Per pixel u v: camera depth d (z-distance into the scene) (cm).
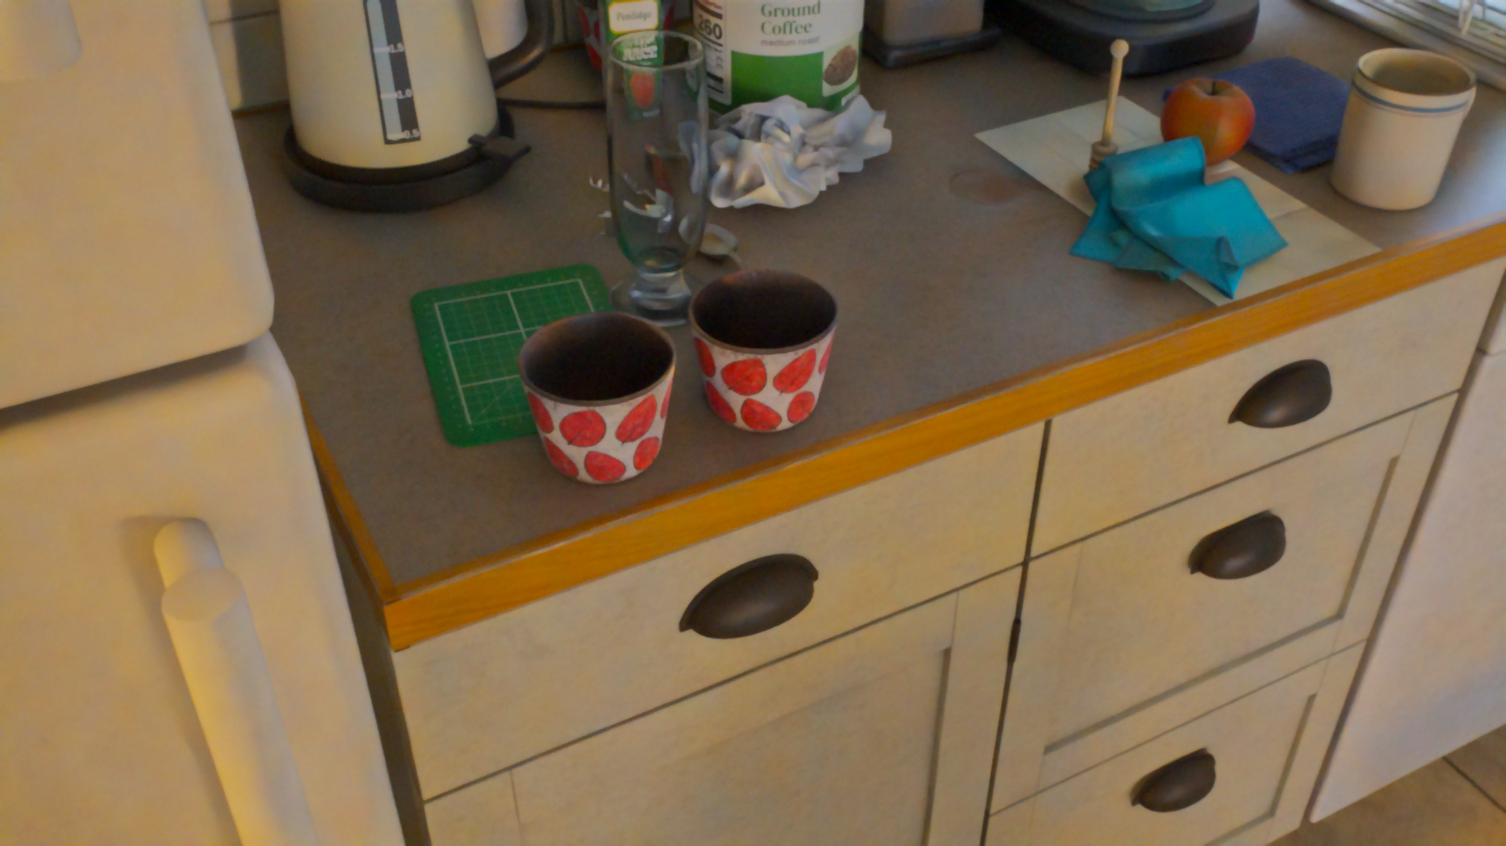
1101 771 133.4
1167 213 104.3
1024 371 93.8
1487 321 122.8
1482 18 132.6
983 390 92.1
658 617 92.9
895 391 92.1
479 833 96.1
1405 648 148.5
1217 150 111.4
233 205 40.5
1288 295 101.2
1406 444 126.9
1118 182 107.7
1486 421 129.9
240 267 41.5
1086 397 96.5
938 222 108.8
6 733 46.4
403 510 83.2
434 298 100.3
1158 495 112.7
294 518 47.1
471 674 87.6
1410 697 156.0
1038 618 114.2
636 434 82.3
